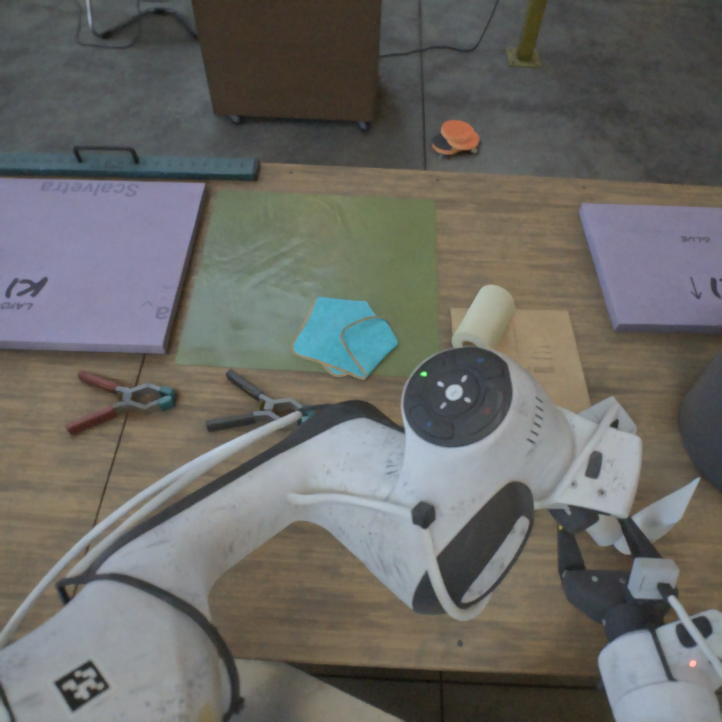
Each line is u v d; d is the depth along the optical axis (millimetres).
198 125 2743
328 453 411
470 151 2671
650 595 528
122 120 2754
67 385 903
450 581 349
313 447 415
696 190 1199
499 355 358
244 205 1139
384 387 914
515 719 1424
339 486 399
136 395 886
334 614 726
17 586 735
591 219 1105
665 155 2700
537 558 770
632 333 985
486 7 3466
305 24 2288
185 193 1118
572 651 708
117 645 243
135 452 843
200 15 2275
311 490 413
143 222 1070
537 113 2861
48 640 243
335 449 412
